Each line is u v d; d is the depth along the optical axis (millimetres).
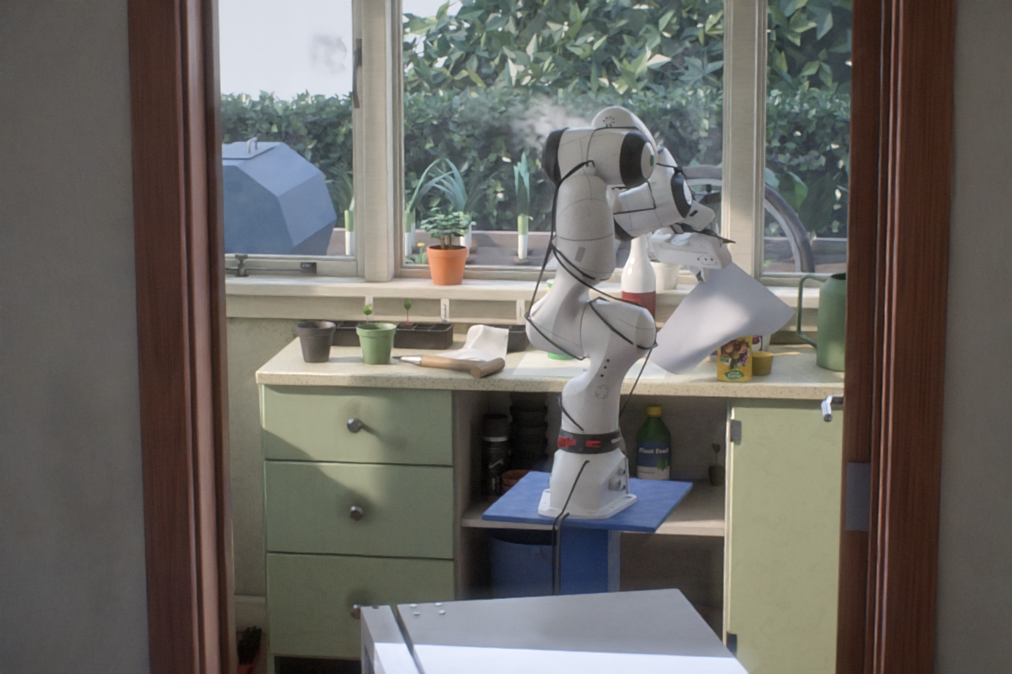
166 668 3038
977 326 2818
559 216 4432
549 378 5145
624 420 5614
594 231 4412
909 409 2834
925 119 2763
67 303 2976
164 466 2983
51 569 3051
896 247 2799
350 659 5368
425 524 5258
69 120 2928
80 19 2901
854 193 2971
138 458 3003
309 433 5254
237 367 5733
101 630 3058
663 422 5487
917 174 2777
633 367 5253
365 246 5631
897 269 2802
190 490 2987
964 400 2838
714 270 5039
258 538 5813
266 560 5349
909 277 2802
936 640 2902
